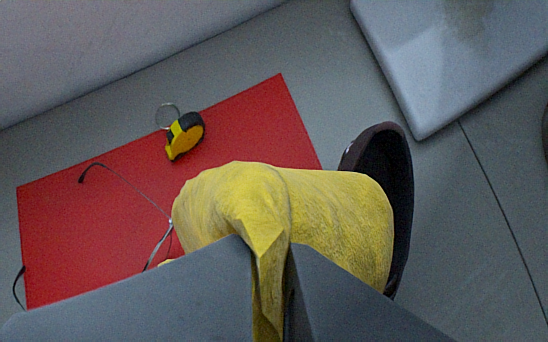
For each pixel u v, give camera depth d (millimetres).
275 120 434
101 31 482
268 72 469
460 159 330
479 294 259
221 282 64
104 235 430
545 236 246
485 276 264
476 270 271
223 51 505
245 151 428
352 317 51
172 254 397
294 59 465
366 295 57
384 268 101
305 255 74
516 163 297
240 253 75
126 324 51
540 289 226
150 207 431
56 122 530
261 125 437
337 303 56
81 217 449
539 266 237
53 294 411
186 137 428
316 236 85
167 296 59
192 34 518
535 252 246
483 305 252
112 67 525
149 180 448
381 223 106
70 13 456
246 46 497
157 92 506
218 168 134
